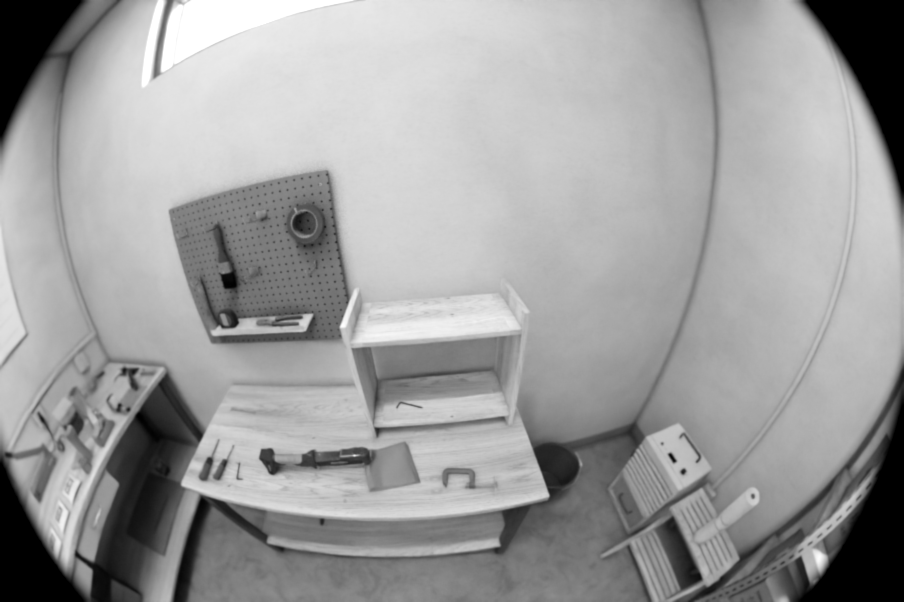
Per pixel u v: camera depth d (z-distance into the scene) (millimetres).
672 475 796
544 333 1085
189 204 692
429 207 832
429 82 661
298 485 691
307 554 969
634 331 1144
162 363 987
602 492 1236
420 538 989
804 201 386
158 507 771
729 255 829
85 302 759
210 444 762
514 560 978
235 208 731
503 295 882
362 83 642
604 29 571
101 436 490
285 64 573
